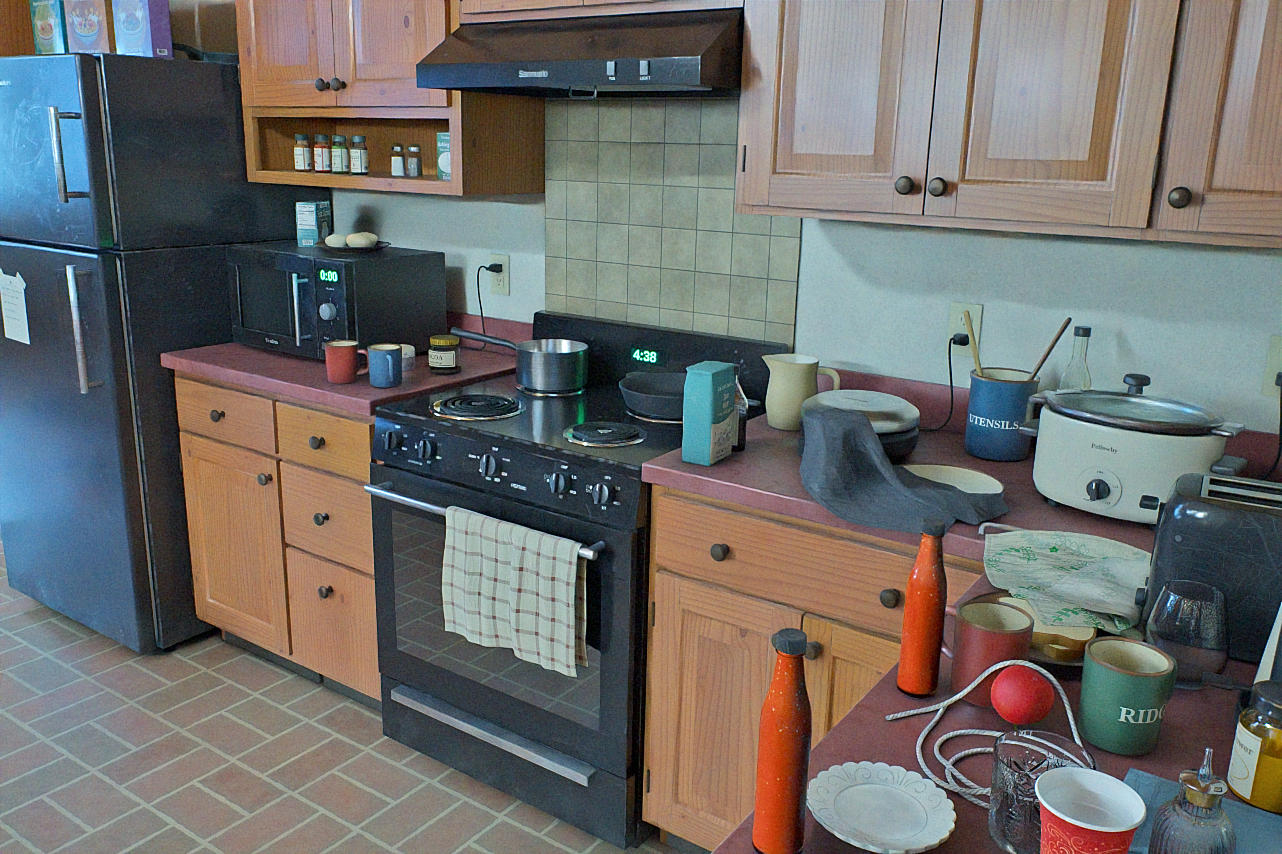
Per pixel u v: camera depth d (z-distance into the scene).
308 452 2.622
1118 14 1.661
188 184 2.891
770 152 2.046
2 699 2.840
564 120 2.720
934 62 1.833
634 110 2.592
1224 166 1.620
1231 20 1.573
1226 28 1.578
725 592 1.975
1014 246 2.146
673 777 2.142
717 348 2.527
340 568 2.642
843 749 1.061
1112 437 1.688
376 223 3.214
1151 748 1.062
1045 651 1.255
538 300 2.904
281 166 3.086
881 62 1.888
